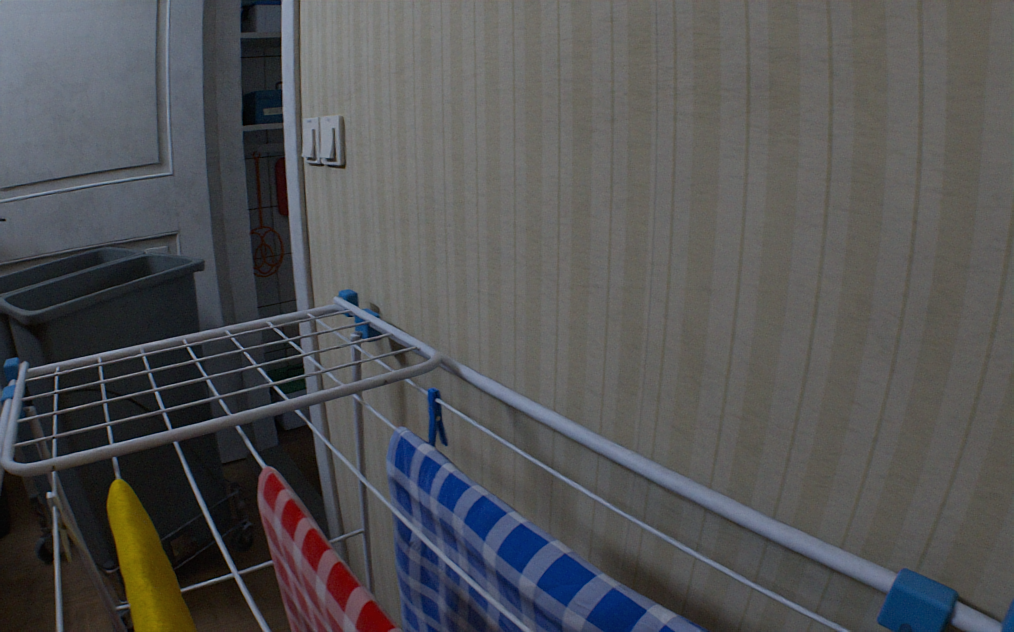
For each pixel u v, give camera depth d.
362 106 0.868
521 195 0.617
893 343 0.337
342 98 0.919
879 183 0.329
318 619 0.405
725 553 0.476
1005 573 0.279
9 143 1.399
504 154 0.627
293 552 0.410
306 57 1.019
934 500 0.317
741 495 0.456
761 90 0.386
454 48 0.663
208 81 1.774
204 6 1.695
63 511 0.398
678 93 0.443
